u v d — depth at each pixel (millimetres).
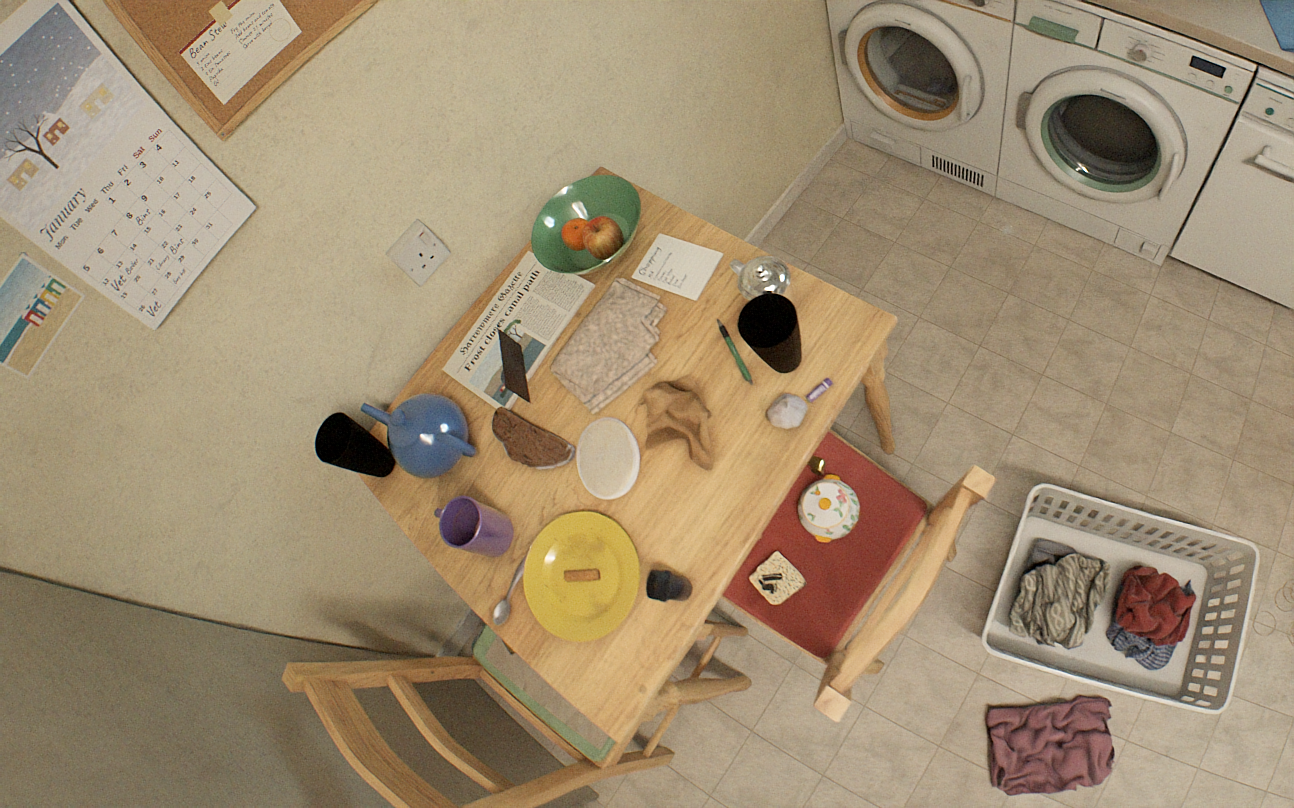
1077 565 1389
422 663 825
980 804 1170
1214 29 1291
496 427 939
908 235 2092
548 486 904
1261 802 1121
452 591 1253
